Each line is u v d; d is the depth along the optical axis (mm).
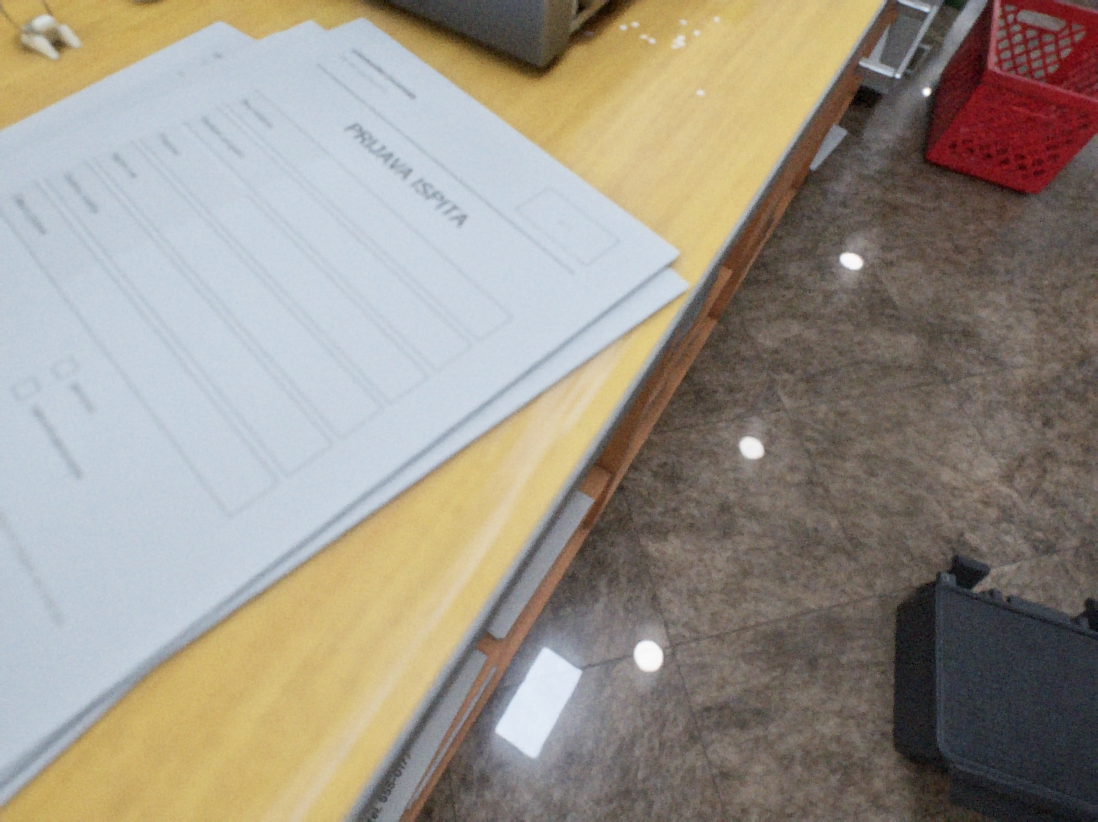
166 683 154
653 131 280
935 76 1960
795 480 1200
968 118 1587
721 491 1177
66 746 146
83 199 228
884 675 1028
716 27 328
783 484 1193
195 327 203
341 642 162
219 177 239
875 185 1667
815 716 988
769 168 272
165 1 304
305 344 203
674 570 1093
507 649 922
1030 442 1283
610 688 988
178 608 159
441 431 190
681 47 316
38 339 197
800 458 1225
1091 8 2265
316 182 242
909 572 1122
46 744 145
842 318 1419
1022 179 1649
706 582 1086
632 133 278
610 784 921
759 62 314
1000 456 1261
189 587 162
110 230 222
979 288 1499
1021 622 966
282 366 198
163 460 179
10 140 247
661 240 239
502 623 709
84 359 194
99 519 169
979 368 1373
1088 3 2283
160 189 234
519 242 233
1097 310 1489
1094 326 1462
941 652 927
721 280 885
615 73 301
